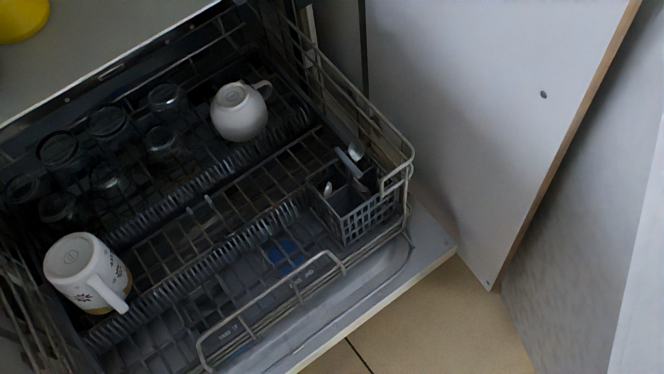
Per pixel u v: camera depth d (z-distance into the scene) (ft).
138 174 3.369
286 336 2.788
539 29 1.669
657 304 2.054
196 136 3.129
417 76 2.545
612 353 2.186
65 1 2.455
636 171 1.778
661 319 2.104
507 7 1.745
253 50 3.312
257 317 2.722
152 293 2.936
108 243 2.898
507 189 2.358
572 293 2.461
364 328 3.623
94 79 2.307
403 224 2.826
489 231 2.740
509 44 1.833
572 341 2.559
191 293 2.915
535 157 2.046
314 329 2.801
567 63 1.640
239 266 2.957
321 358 3.563
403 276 2.881
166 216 2.972
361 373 3.502
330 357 3.561
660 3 1.514
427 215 3.018
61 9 2.435
